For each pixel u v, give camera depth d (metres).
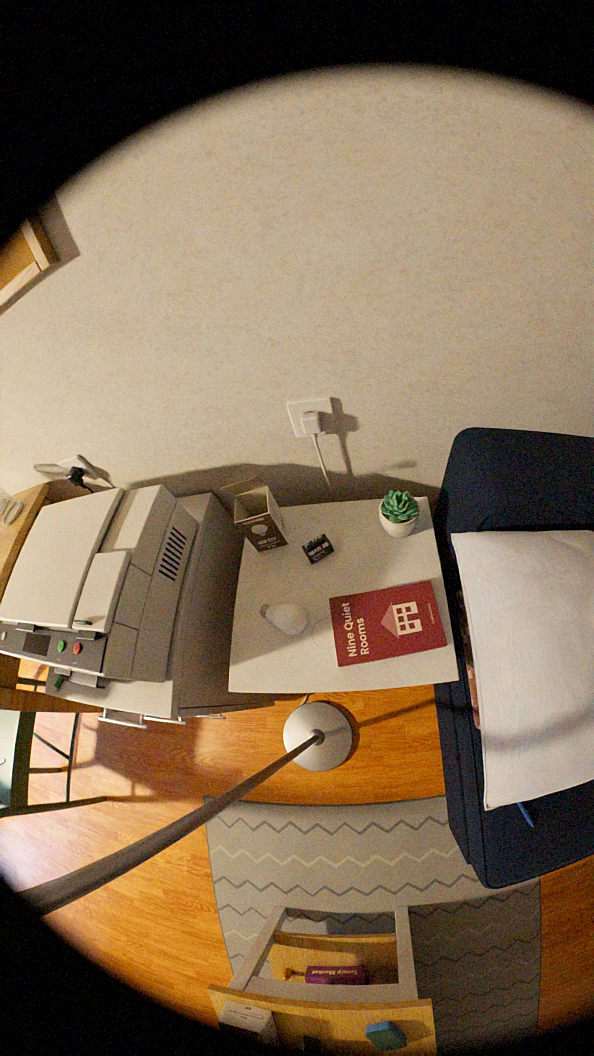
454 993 0.355
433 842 0.690
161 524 0.426
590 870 0.588
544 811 0.425
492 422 0.520
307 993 0.223
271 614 0.470
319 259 0.240
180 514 0.483
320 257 0.238
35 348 0.192
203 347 0.314
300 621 0.463
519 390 0.448
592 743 0.225
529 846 0.391
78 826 0.536
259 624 0.502
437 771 0.812
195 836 0.640
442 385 0.440
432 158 0.135
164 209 0.131
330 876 0.621
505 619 0.311
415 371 0.412
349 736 0.847
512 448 0.458
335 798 0.761
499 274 0.264
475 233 0.216
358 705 0.912
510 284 0.276
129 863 0.110
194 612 0.505
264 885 0.581
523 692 0.269
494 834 0.415
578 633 0.269
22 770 0.347
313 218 0.192
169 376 0.339
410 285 0.283
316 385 0.418
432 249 0.238
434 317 0.327
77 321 0.199
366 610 0.499
